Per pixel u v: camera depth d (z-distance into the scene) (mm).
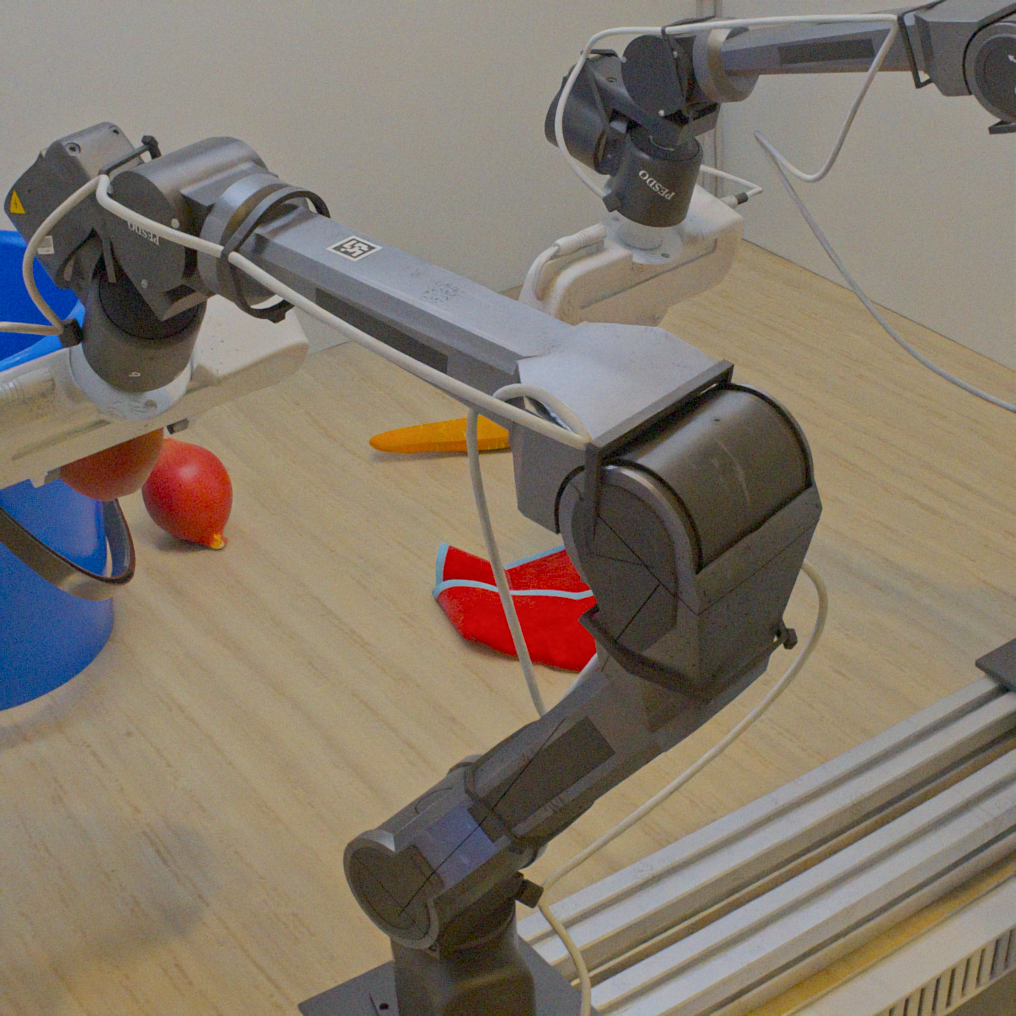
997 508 1453
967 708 1175
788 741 1216
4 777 1216
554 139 1316
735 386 705
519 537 1455
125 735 1254
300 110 1647
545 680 1291
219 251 770
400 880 851
